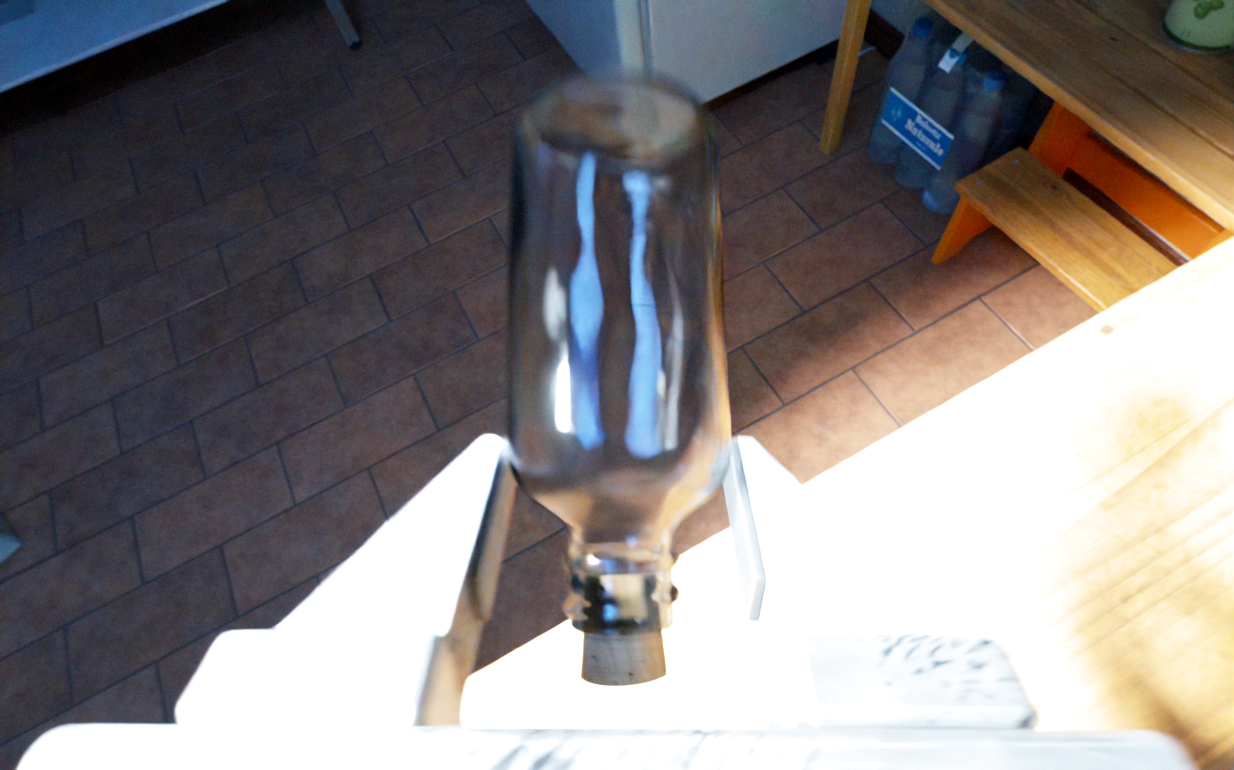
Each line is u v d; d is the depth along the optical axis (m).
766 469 0.116
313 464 1.315
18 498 1.356
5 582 1.275
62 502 1.340
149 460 1.362
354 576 0.095
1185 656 0.244
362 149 1.711
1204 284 0.310
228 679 0.078
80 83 1.977
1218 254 0.316
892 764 0.061
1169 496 0.270
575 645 0.269
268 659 0.080
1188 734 0.233
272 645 0.081
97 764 0.061
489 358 1.381
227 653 0.081
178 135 1.819
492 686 0.266
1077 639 0.250
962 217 1.236
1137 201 1.200
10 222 1.735
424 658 0.080
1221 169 0.845
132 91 1.931
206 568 1.242
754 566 0.100
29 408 1.456
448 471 1.276
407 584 0.093
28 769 1.116
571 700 0.260
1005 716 0.075
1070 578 0.260
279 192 1.673
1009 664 0.079
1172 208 1.152
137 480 1.344
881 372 1.268
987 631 0.255
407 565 0.097
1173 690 0.240
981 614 0.258
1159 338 0.301
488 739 0.063
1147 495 0.271
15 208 1.758
